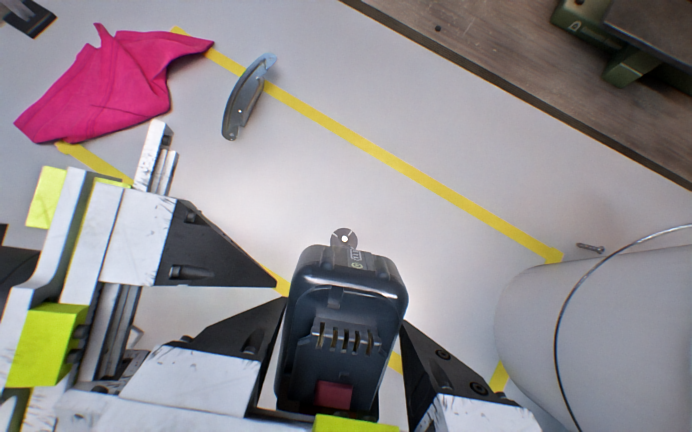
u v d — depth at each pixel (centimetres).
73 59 48.2
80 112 44.3
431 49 61.0
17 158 43.8
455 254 43.3
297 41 51.1
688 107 57.6
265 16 52.0
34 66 47.6
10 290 10.5
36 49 48.4
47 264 11.0
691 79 55.4
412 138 47.6
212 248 14.2
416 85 50.0
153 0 51.8
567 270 33.2
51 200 12.9
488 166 47.0
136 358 14.7
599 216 45.8
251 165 45.2
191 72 48.7
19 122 44.7
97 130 43.3
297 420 10.8
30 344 10.1
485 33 59.7
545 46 59.6
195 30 50.7
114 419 8.3
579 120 55.9
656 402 18.7
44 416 11.0
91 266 11.5
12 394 10.4
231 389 9.9
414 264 42.7
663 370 18.6
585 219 45.6
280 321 16.4
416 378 13.7
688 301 18.9
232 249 14.9
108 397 9.7
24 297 10.0
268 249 42.3
